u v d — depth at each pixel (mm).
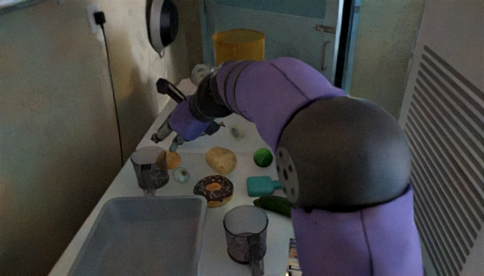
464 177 735
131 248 746
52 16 992
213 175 901
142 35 1626
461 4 773
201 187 856
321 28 1749
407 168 237
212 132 674
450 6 824
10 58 844
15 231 876
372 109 240
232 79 423
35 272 953
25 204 908
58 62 1024
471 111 718
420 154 975
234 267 702
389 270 227
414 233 243
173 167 987
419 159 981
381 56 2300
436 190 869
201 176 965
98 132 1260
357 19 2189
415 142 1014
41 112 958
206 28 2301
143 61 1646
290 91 288
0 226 828
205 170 989
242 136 1107
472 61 721
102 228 746
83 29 1147
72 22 1086
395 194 235
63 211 1068
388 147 223
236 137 1122
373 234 226
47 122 984
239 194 896
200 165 1011
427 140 931
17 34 863
